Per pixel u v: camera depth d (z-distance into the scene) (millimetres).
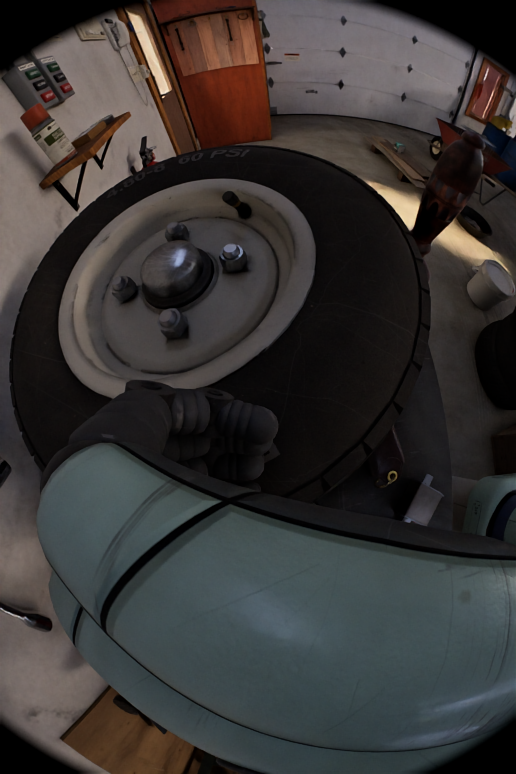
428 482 257
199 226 194
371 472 265
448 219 131
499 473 918
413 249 128
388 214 133
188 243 160
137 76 321
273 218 167
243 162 161
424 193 126
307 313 136
